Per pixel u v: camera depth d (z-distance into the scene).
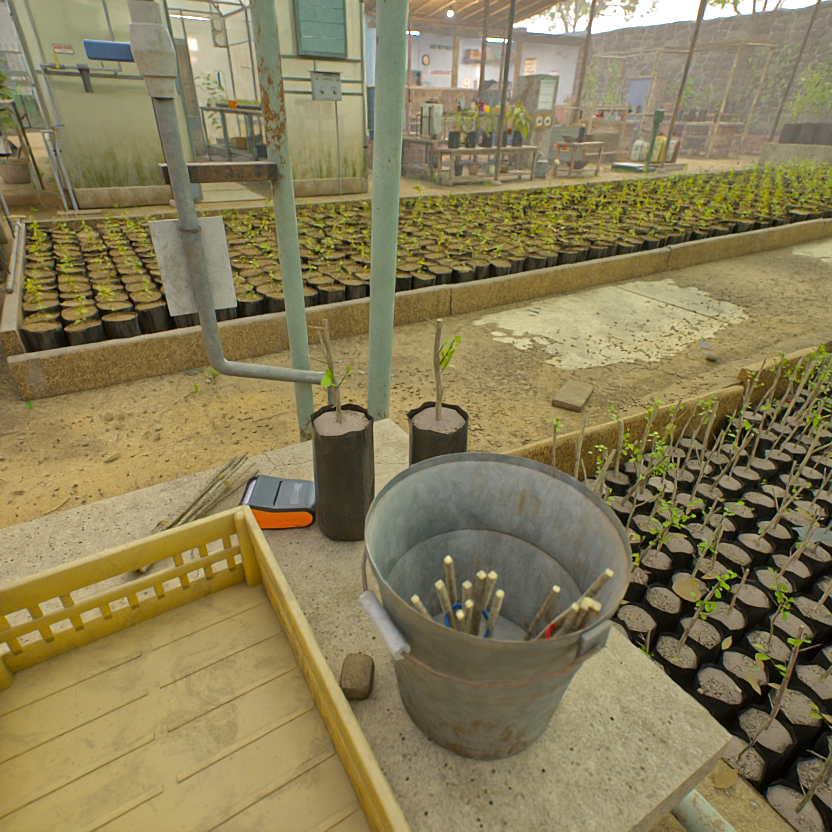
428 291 2.500
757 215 4.110
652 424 1.693
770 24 11.483
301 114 5.475
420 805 0.491
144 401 1.840
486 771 0.517
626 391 1.948
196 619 0.652
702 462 1.651
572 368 2.120
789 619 1.173
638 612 1.180
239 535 0.647
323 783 0.499
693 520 1.435
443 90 11.256
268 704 0.562
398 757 0.526
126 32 4.509
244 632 0.637
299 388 1.084
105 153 4.792
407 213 4.011
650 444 1.744
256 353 2.169
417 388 1.950
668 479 1.599
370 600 0.471
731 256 3.702
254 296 2.202
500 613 0.663
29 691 0.573
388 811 0.374
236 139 8.078
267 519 0.785
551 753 0.533
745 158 10.905
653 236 3.385
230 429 1.697
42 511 1.346
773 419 1.786
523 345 2.307
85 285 2.346
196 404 1.832
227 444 1.620
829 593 1.236
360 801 0.478
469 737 0.495
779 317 2.665
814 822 0.845
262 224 3.370
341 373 2.064
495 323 2.543
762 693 1.136
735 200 4.749
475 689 0.437
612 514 0.504
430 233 3.382
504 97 6.426
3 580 0.710
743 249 3.752
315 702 0.561
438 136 7.008
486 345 2.303
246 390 1.923
